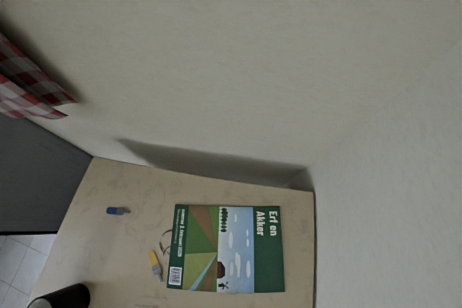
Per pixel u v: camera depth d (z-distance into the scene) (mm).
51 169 651
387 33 138
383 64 168
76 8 165
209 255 351
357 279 217
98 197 421
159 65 241
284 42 177
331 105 252
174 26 180
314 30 157
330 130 313
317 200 404
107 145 658
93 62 247
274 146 421
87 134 579
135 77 271
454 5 100
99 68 259
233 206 405
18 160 515
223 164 613
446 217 123
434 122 146
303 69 205
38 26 189
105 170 460
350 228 262
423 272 132
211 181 439
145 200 418
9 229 494
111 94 326
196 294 317
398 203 180
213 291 315
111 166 465
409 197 166
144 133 483
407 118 181
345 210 286
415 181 162
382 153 219
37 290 308
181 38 195
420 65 154
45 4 161
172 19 173
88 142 671
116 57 233
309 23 151
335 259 282
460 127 121
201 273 333
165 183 439
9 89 213
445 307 105
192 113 351
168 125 415
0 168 460
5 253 935
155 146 566
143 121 416
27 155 545
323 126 307
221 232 374
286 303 302
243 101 290
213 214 394
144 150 627
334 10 134
